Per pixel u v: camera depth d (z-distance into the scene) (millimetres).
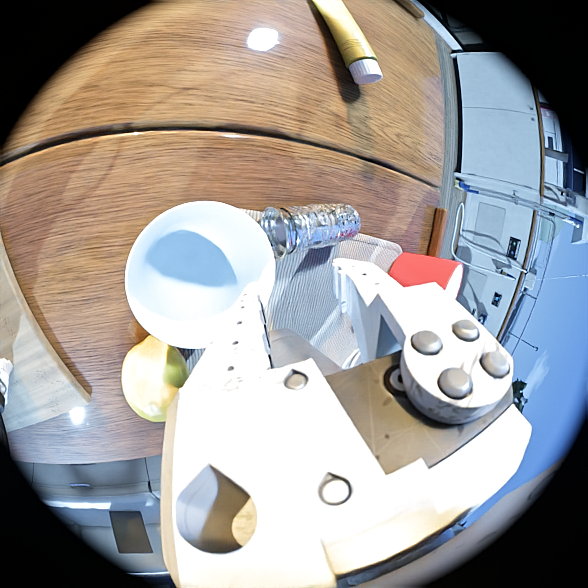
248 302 83
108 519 548
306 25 124
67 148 91
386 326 55
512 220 1442
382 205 259
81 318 142
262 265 144
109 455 195
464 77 1047
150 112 114
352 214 194
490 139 1140
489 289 1784
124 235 142
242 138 157
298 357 197
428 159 274
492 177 1253
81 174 106
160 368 148
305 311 255
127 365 142
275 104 155
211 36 101
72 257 124
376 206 254
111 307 155
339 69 162
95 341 155
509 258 1546
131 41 72
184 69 109
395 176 252
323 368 183
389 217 273
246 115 150
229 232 144
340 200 226
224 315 153
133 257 99
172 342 126
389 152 233
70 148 92
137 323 171
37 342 113
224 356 57
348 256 256
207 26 93
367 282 80
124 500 558
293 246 172
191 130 148
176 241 149
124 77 89
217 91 130
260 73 137
